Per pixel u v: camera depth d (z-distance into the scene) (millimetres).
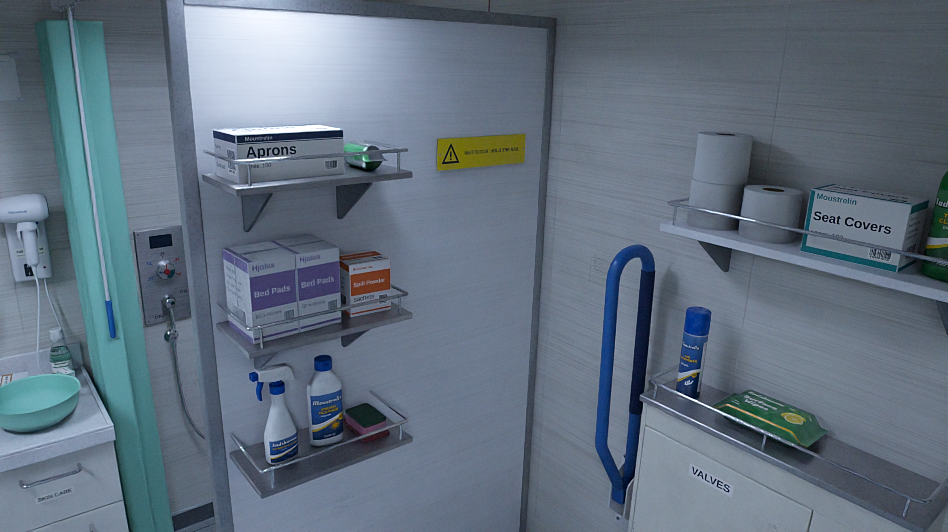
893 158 1212
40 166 2033
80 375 2182
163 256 2327
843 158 1282
